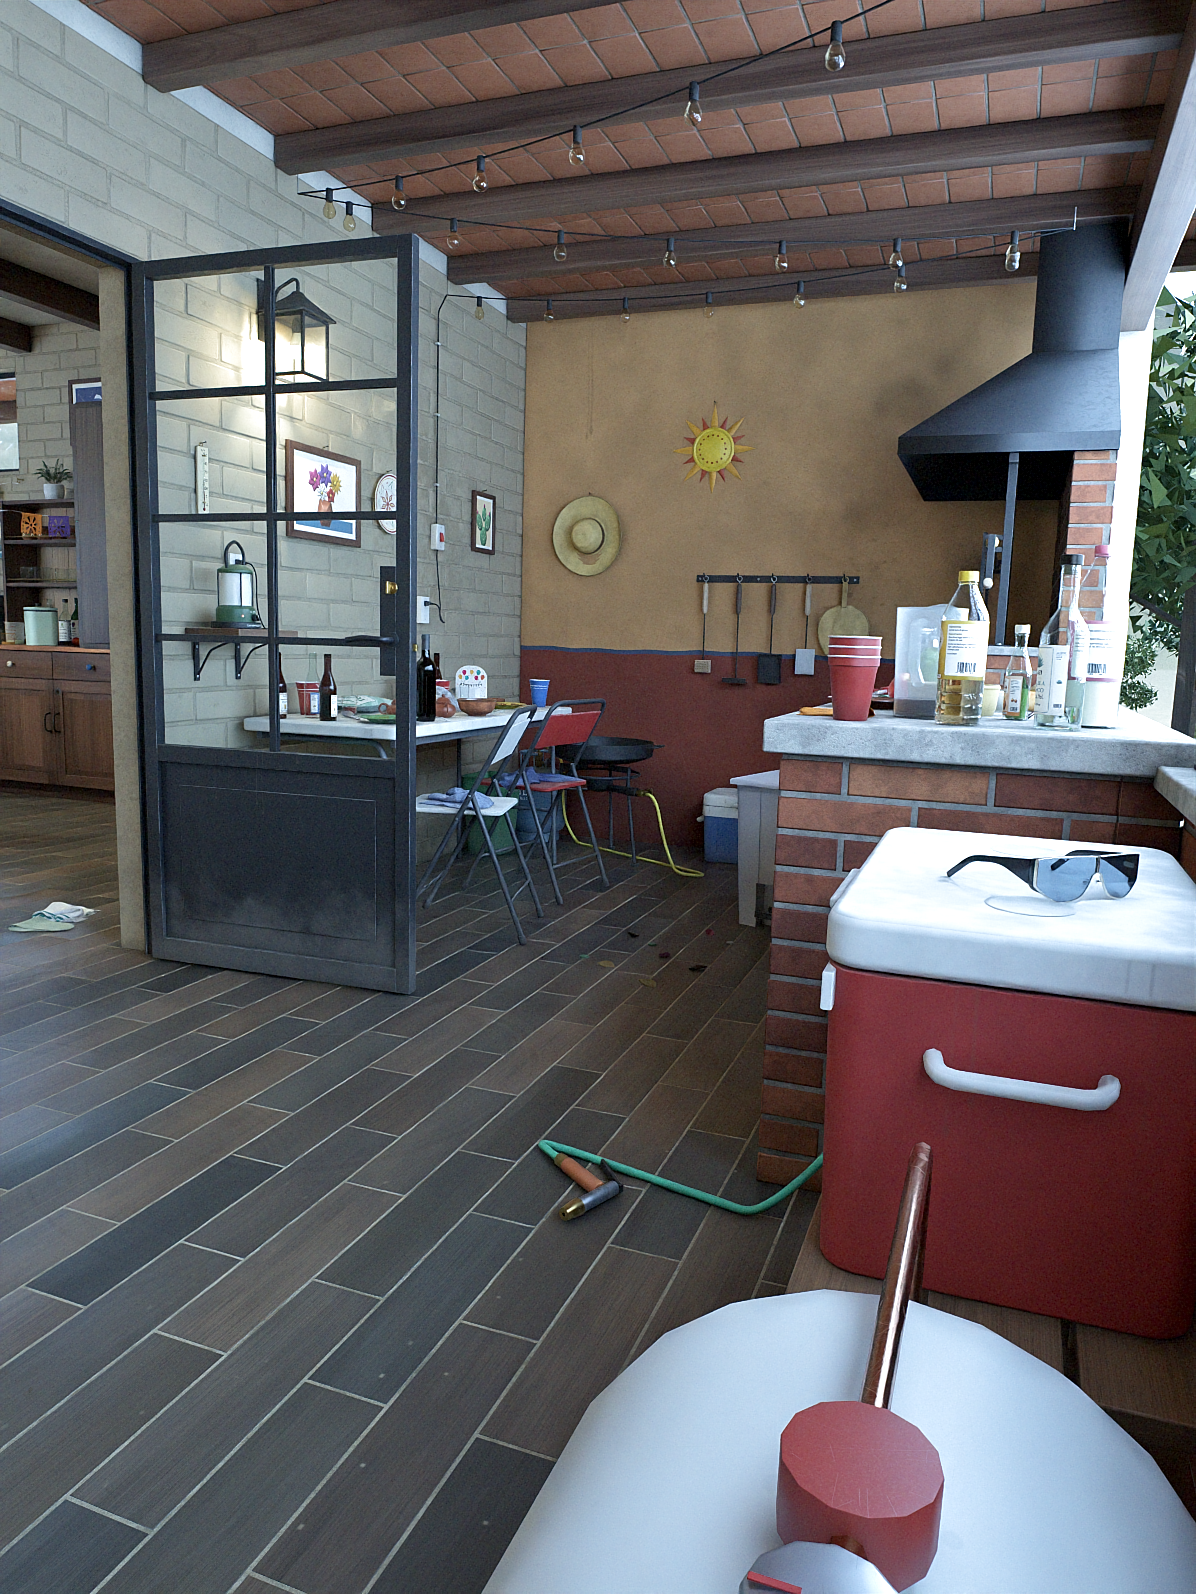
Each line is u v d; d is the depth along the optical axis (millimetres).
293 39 2849
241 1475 1306
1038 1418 592
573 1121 2322
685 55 3017
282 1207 1932
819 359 4993
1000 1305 1001
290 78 3199
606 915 4091
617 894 4439
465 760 5249
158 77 3017
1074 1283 972
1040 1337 958
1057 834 1806
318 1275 1729
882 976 992
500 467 5340
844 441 5003
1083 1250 964
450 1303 1667
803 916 1981
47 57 2738
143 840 3359
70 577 6753
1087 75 3037
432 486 4743
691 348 5198
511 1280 1733
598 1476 588
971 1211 996
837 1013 1023
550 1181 2058
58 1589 1135
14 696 6435
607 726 5611
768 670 5232
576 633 5604
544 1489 645
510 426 5410
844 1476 458
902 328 4847
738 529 5233
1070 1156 955
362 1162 2109
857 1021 1007
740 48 2972
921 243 4368
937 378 4823
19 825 5564
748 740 5354
